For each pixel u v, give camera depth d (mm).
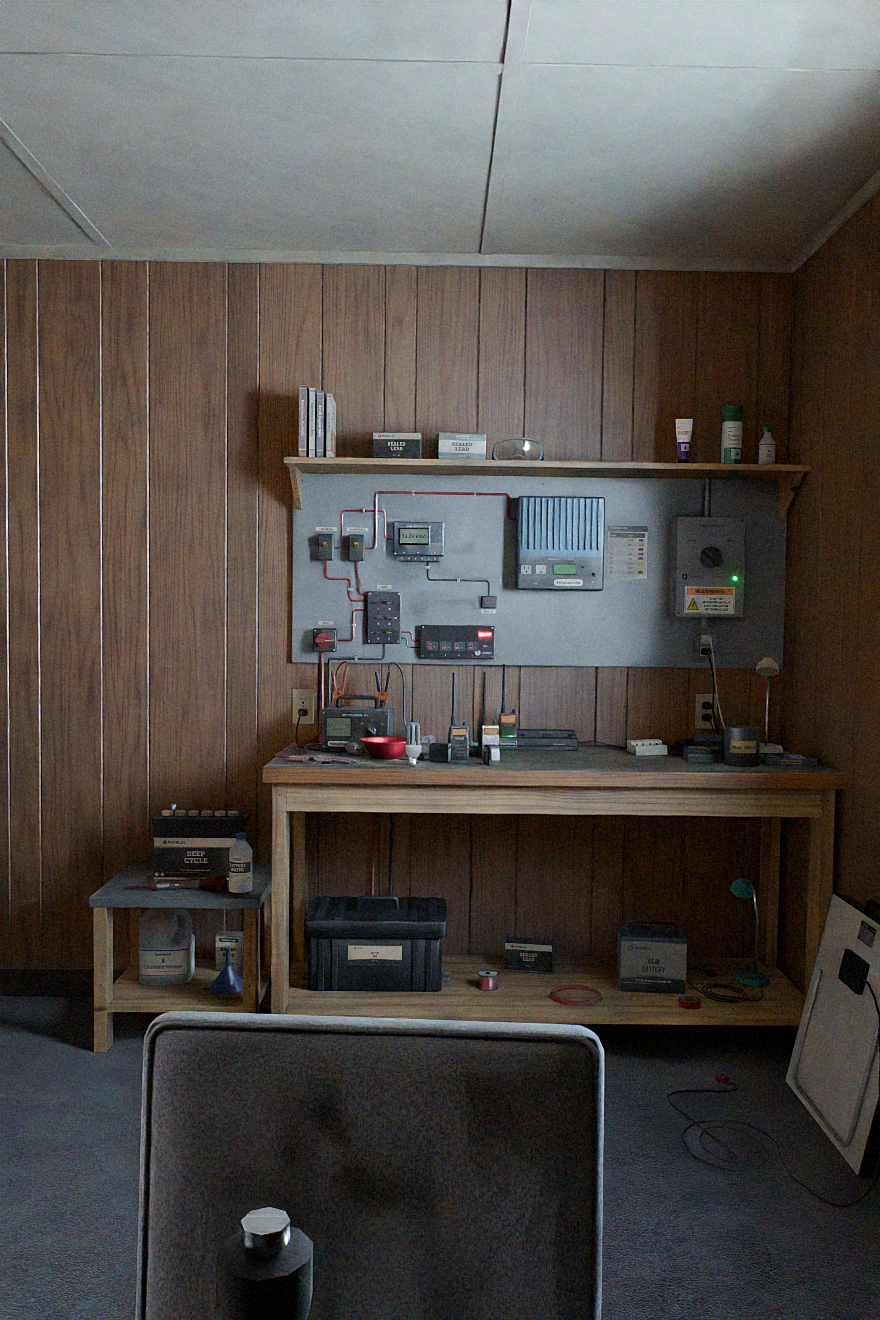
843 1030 2649
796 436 3385
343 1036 973
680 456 3311
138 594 3455
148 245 3369
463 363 3430
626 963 3173
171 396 3424
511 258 3398
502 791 2936
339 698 3286
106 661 3465
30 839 3491
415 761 2938
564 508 3367
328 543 3398
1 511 3436
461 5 2031
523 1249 947
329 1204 959
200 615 3461
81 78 2327
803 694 3289
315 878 3510
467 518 3434
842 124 2492
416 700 3484
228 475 3439
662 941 3159
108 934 3073
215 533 3448
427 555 3405
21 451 3427
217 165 2766
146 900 3040
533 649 3458
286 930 2983
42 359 3413
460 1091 952
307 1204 961
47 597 3452
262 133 2579
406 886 3515
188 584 3456
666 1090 2874
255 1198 960
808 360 3284
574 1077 956
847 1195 2356
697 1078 2952
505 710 3489
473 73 2283
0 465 3429
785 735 3453
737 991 3195
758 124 2498
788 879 3406
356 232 3231
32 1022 3292
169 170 2801
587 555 3375
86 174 2833
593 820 3515
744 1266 2090
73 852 3495
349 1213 959
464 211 3054
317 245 3348
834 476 3056
